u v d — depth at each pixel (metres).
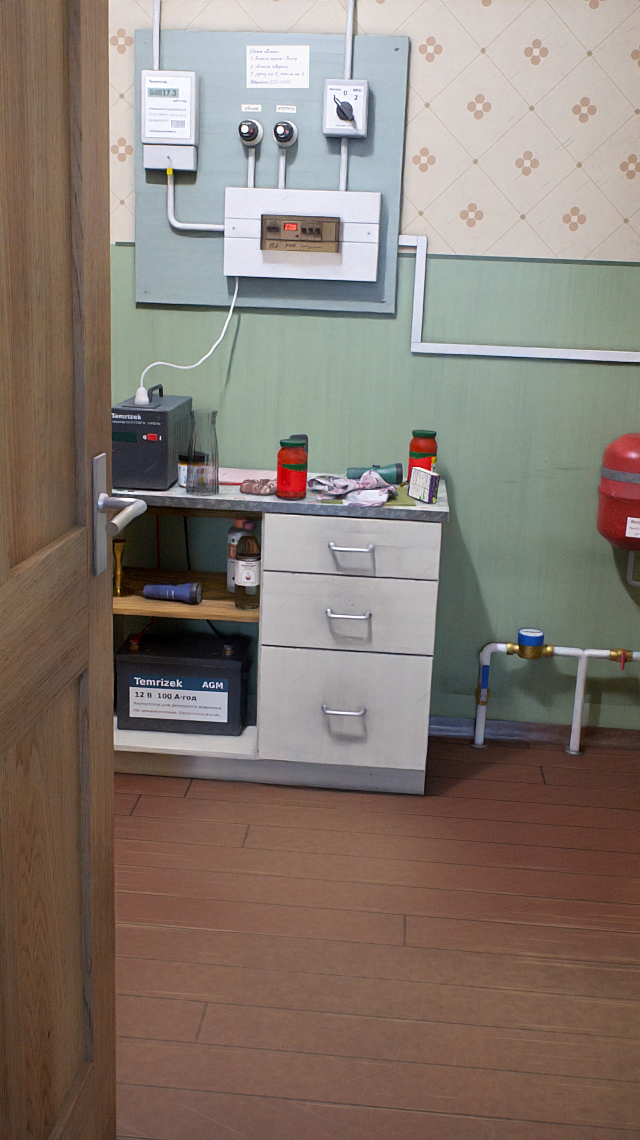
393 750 2.872
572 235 2.969
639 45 2.844
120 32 2.936
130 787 2.930
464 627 3.259
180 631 3.333
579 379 3.059
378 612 2.785
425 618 2.779
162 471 2.799
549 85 2.884
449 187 2.965
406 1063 1.954
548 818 2.853
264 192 2.925
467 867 2.604
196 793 2.912
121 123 2.992
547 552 3.184
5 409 1.139
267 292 3.048
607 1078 1.937
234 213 2.944
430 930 2.350
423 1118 1.829
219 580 3.162
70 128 1.271
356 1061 1.954
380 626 2.793
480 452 3.130
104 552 1.446
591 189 2.937
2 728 1.152
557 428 3.097
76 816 1.467
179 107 2.890
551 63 2.871
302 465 2.752
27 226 1.164
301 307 3.051
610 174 2.925
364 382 3.109
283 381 3.126
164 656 2.986
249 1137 1.775
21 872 1.276
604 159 2.917
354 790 2.963
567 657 3.256
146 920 2.345
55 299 1.261
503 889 2.517
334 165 2.954
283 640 2.823
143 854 2.604
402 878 2.546
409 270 3.025
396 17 2.874
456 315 3.044
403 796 2.941
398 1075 1.925
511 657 3.270
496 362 3.066
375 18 2.878
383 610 2.782
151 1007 2.074
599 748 3.288
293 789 2.955
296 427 3.155
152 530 3.263
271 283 3.042
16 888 1.224
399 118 2.912
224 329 3.010
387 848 2.674
